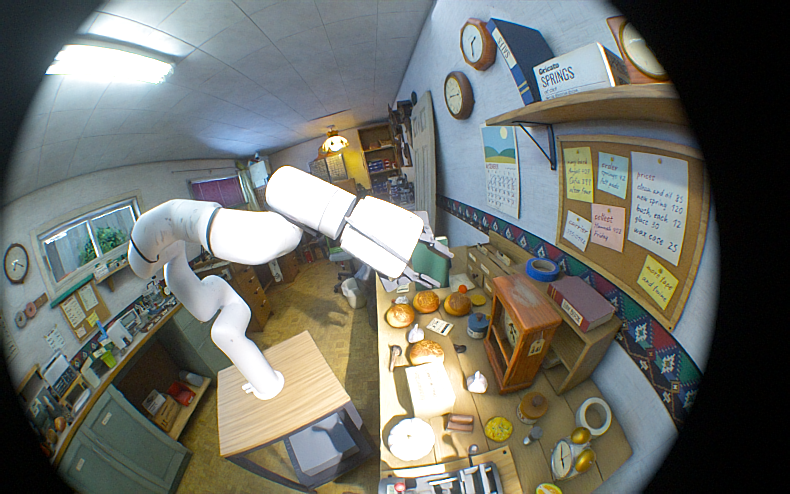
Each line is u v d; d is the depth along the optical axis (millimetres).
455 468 279
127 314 986
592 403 220
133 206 1240
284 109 1750
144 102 566
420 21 653
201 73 665
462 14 379
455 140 1042
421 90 1247
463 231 1319
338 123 2869
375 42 890
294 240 328
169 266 400
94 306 727
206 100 974
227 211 248
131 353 712
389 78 1521
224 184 2602
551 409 298
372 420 1077
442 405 396
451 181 1315
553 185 426
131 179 1134
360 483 716
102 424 315
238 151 2618
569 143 299
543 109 227
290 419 491
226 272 1841
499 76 445
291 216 304
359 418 598
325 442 795
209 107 1090
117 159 850
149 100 584
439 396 400
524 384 377
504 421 333
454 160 1156
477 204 1015
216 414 1201
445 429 385
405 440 345
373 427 1031
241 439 426
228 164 2757
